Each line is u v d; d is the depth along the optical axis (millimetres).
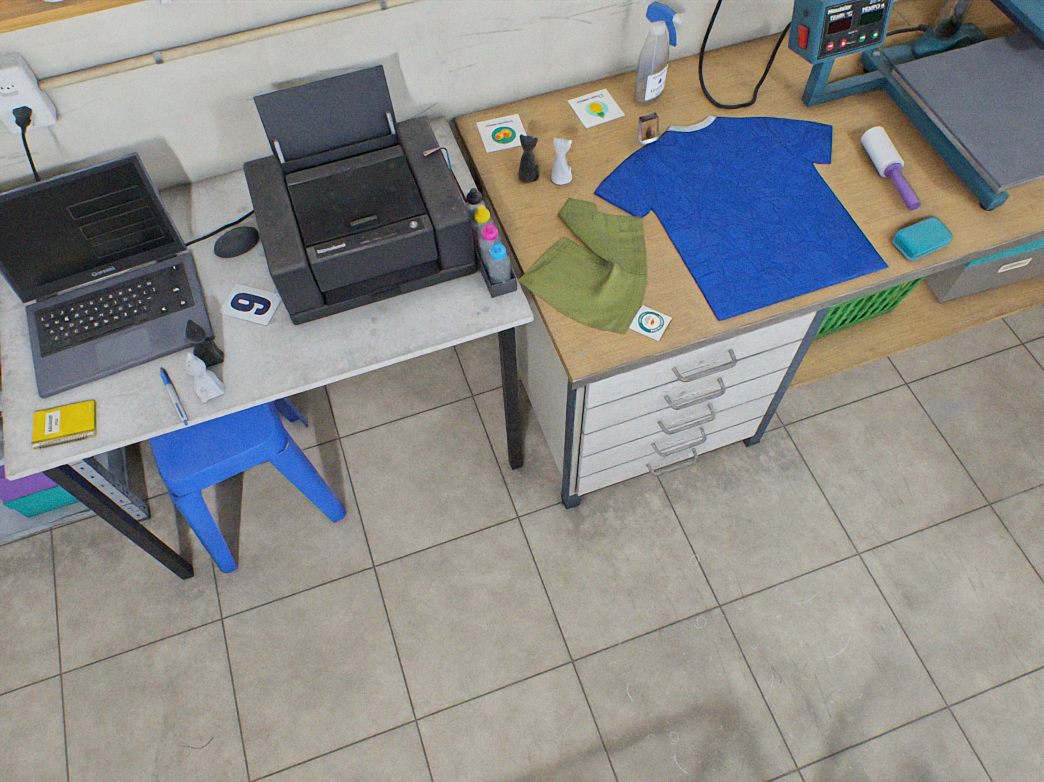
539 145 1816
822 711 1905
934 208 1699
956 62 1752
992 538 2105
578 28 1785
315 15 1540
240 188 1756
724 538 2121
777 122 1831
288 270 1427
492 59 1776
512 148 1813
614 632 2006
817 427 2276
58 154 1610
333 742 1894
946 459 2219
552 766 1859
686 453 2066
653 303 1593
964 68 1742
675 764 1855
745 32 1961
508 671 1965
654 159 1780
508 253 1863
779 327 1642
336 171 1539
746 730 1888
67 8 1200
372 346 1545
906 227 1642
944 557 2082
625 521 2150
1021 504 2149
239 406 1489
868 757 1854
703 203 1713
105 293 1600
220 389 1489
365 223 1460
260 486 2223
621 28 1825
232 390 1503
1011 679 1931
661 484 2200
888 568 2071
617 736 1888
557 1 1710
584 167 1779
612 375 1540
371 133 1602
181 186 1763
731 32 1946
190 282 1610
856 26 1607
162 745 1899
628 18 1809
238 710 1934
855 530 2124
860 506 2156
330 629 2025
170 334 1548
